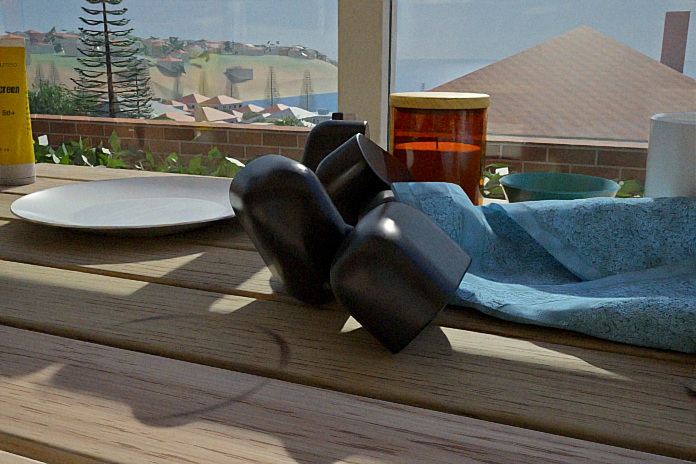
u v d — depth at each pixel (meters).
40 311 0.360
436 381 0.285
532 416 0.258
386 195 0.443
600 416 0.258
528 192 0.505
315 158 0.551
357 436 0.243
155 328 0.339
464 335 0.332
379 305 0.293
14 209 0.521
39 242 0.493
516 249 0.439
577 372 0.294
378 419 0.255
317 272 0.348
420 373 0.292
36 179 0.744
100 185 0.629
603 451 0.235
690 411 0.262
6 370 0.292
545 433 0.246
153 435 0.243
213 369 0.295
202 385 0.280
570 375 0.291
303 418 0.255
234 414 0.258
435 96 0.535
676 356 0.313
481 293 0.356
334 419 0.255
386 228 0.302
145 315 0.355
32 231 0.524
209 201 0.609
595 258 0.391
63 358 0.304
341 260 0.301
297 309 0.365
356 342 0.323
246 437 0.242
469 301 0.354
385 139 0.740
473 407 0.265
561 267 0.417
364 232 0.302
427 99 0.528
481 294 0.355
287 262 0.346
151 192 0.632
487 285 0.372
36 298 0.379
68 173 0.783
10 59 0.685
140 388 0.277
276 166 0.348
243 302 0.375
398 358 0.306
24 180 0.710
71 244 0.488
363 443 0.239
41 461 0.239
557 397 0.272
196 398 0.269
